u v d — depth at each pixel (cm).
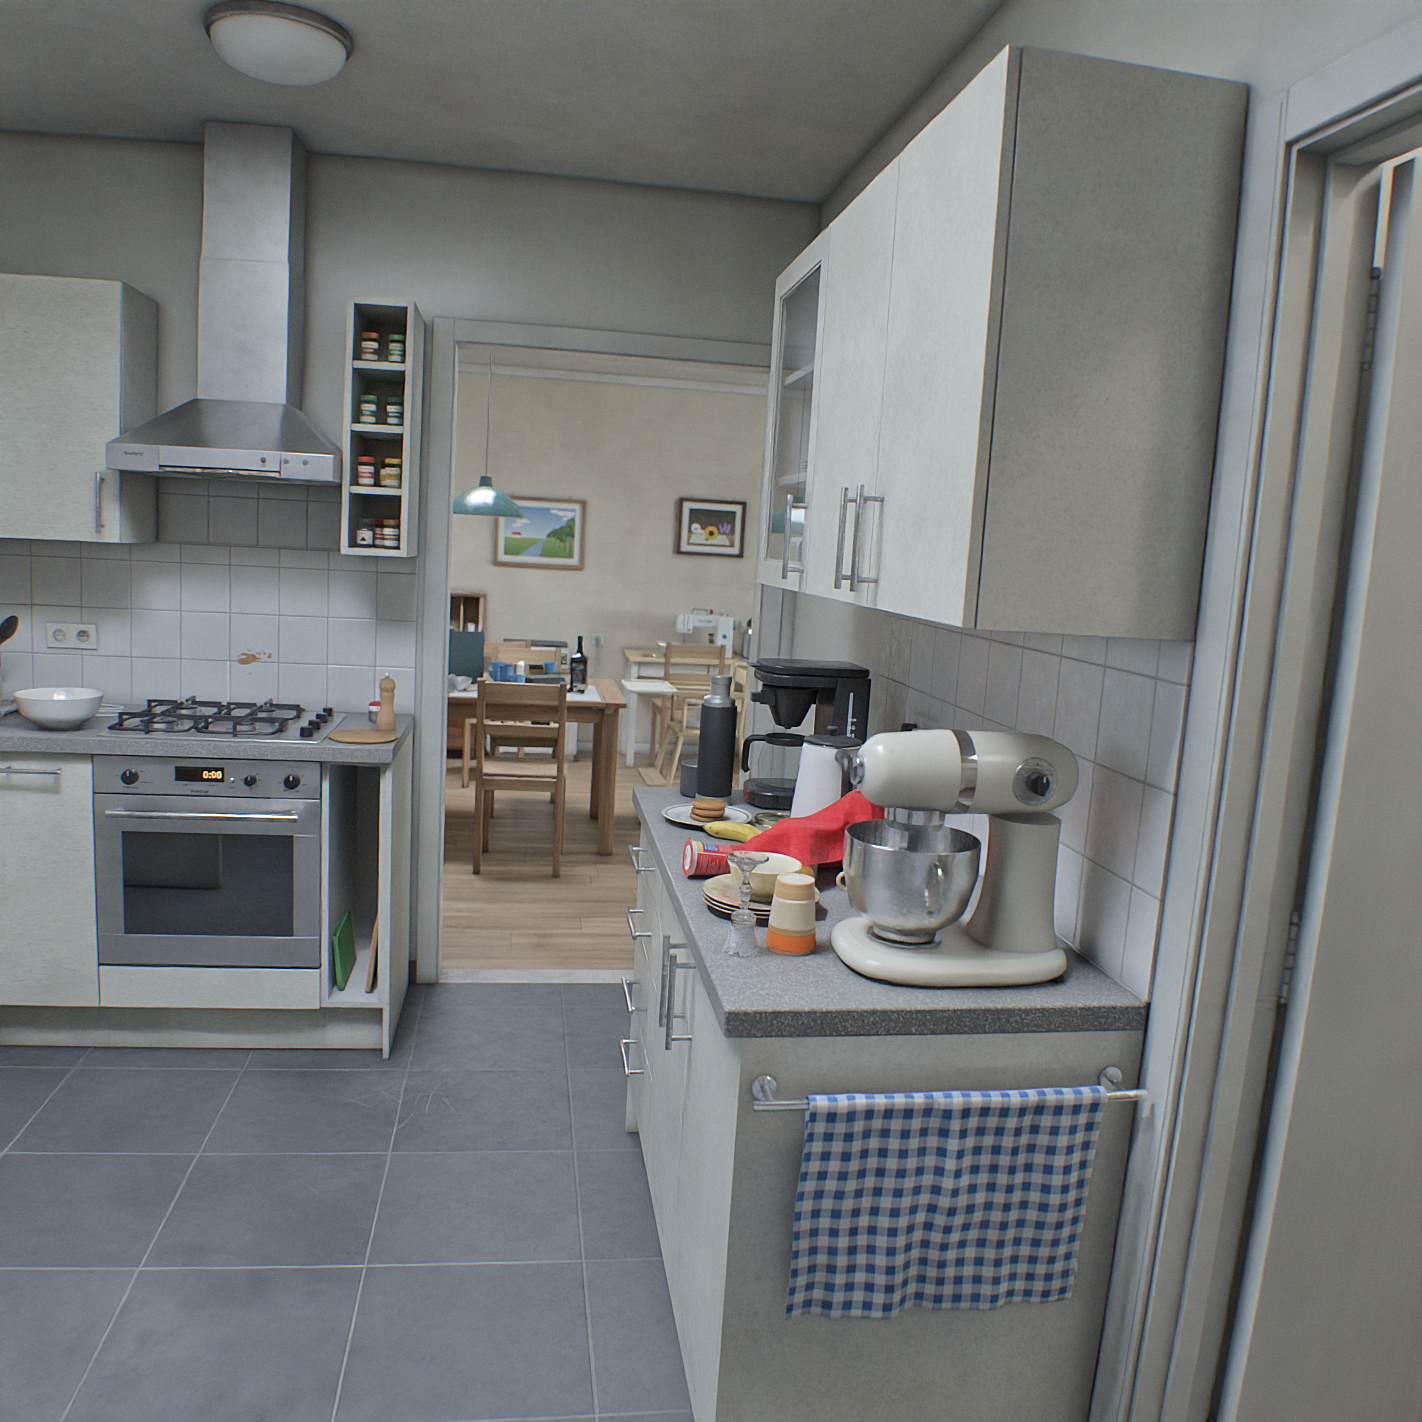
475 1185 263.8
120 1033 317.8
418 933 378.2
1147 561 148.7
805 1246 148.7
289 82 257.8
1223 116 141.3
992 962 162.0
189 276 338.1
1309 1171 148.9
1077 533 146.6
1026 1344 164.5
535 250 352.6
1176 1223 152.6
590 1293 227.6
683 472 795.3
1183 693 152.7
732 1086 155.0
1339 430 138.7
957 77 245.7
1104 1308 166.5
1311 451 137.2
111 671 351.0
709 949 170.7
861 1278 151.1
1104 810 172.6
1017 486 144.4
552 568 791.3
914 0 222.3
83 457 310.7
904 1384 162.2
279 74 252.4
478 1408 194.1
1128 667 167.2
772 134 303.4
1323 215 133.9
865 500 179.9
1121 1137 161.4
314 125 313.3
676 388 785.8
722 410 792.9
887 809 166.8
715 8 231.5
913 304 168.7
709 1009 175.3
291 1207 249.4
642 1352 211.3
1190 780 149.6
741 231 361.3
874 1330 160.0
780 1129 152.8
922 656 255.2
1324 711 161.8
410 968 379.5
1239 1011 147.5
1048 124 138.1
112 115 309.1
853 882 165.6
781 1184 154.1
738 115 291.1
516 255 351.9
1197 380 146.0
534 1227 248.9
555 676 555.9
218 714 340.2
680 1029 204.5
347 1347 206.7
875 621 293.2
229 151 313.5
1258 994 149.0
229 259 317.5
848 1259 150.1
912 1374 162.2
